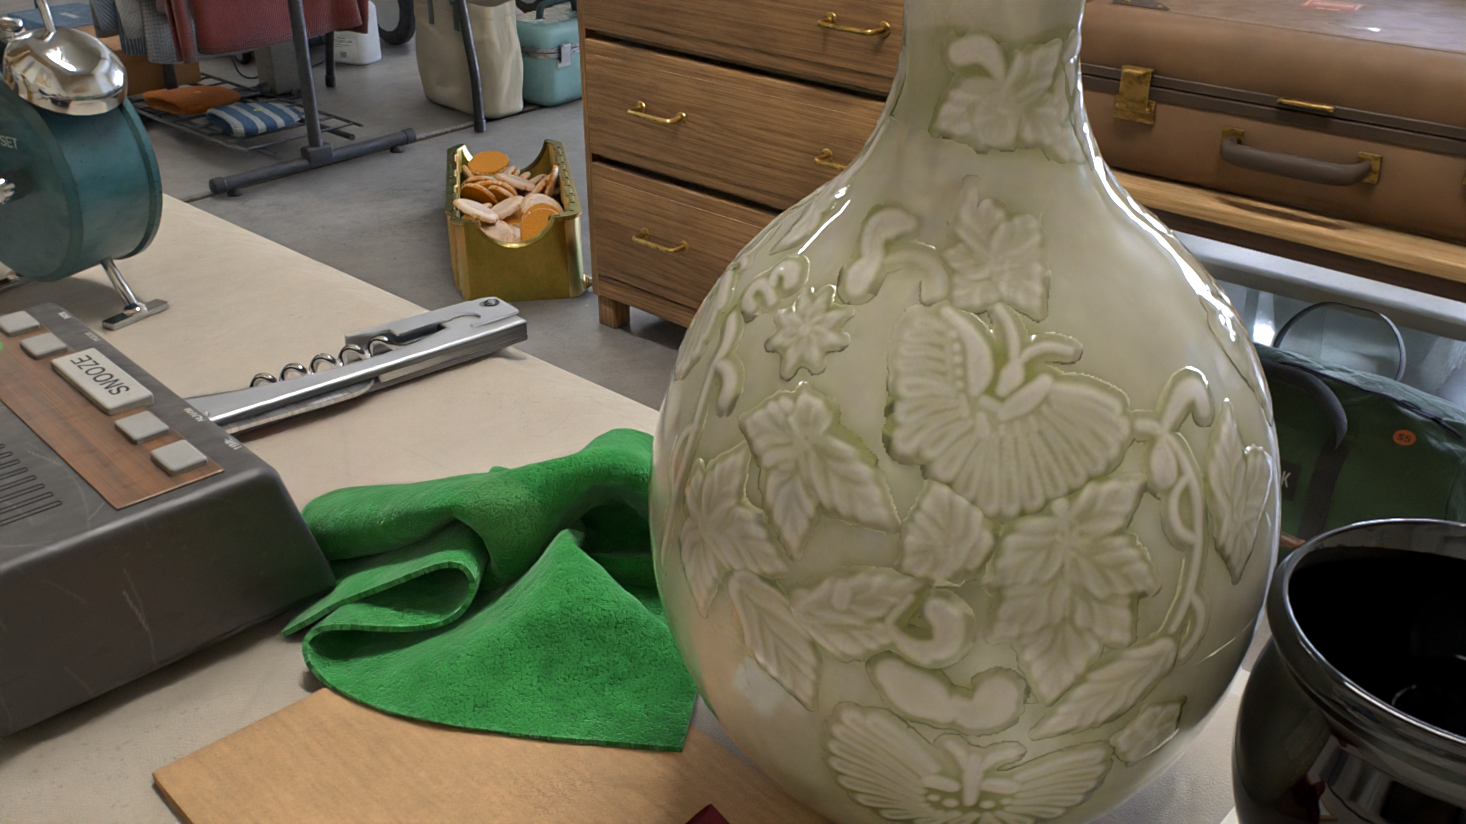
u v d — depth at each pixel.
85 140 0.647
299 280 0.738
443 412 0.604
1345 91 1.451
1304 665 0.290
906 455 0.285
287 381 0.601
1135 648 0.293
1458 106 1.386
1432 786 0.274
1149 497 0.287
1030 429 0.282
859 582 0.290
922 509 0.284
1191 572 0.294
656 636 0.431
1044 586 0.284
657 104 2.177
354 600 0.451
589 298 2.600
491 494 0.444
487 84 3.609
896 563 0.287
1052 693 0.292
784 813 0.383
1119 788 0.323
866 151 0.320
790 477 0.296
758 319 0.313
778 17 1.951
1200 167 1.585
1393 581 0.338
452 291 2.632
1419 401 1.748
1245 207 1.549
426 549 0.461
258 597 0.450
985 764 0.302
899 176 0.306
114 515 0.413
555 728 0.410
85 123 0.650
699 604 0.323
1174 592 0.293
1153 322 0.296
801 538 0.295
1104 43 1.607
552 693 0.418
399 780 0.395
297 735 0.412
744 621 0.310
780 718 0.317
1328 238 1.474
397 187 3.179
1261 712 0.312
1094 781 0.312
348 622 0.439
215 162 3.352
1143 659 0.295
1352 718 0.279
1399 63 1.415
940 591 0.286
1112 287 0.295
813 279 0.307
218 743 0.409
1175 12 1.585
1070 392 0.284
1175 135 1.590
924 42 0.298
